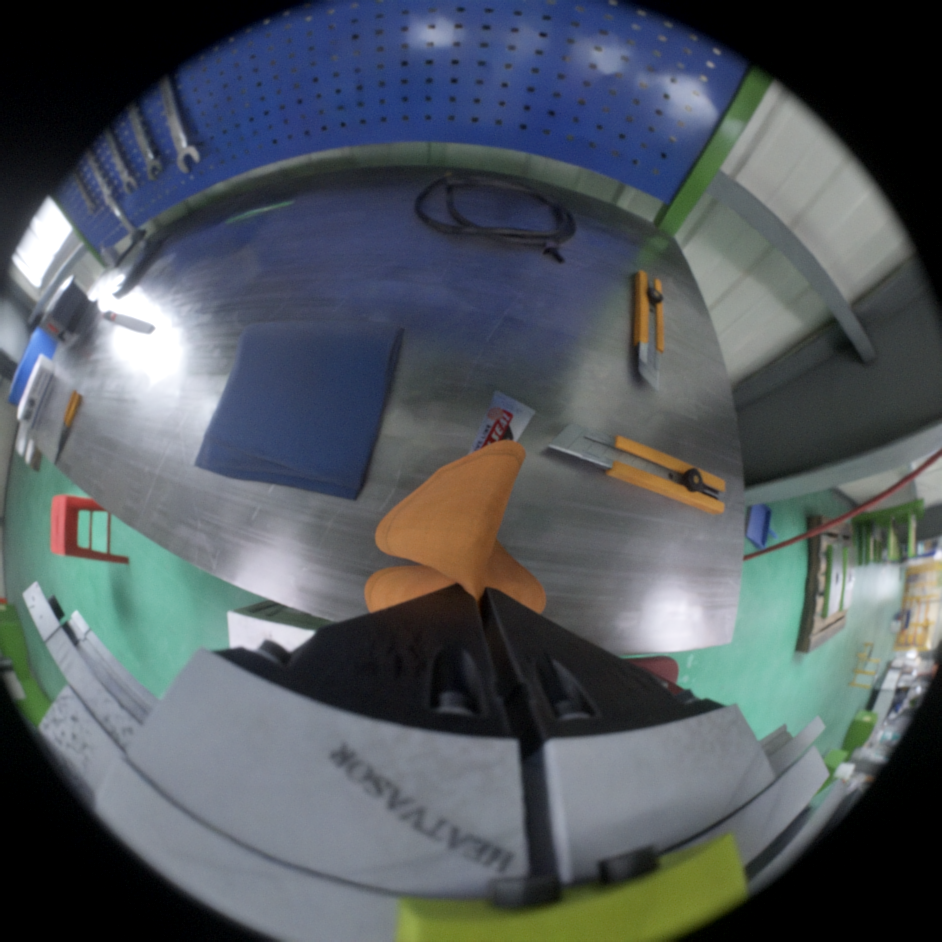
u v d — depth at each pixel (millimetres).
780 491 709
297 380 219
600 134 206
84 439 188
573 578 210
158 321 236
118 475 189
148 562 857
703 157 158
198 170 195
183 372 222
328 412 217
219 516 197
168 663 759
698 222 392
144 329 224
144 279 259
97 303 248
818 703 838
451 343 244
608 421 240
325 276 256
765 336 610
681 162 194
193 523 193
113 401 206
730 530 229
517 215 303
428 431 225
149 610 804
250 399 214
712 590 214
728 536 227
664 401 251
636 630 203
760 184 186
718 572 219
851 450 380
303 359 216
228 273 256
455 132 252
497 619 68
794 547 1126
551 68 106
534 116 204
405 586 130
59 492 781
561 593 207
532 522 217
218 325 237
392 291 254
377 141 265
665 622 206
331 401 219
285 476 207
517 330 253
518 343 249
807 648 866
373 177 319
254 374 217
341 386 220
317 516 206
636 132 178
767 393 791
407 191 307
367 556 203
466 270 267
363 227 279
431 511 101
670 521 225
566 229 304
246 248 268
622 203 435
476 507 95
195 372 223
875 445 273
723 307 608
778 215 224
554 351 251
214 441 204
